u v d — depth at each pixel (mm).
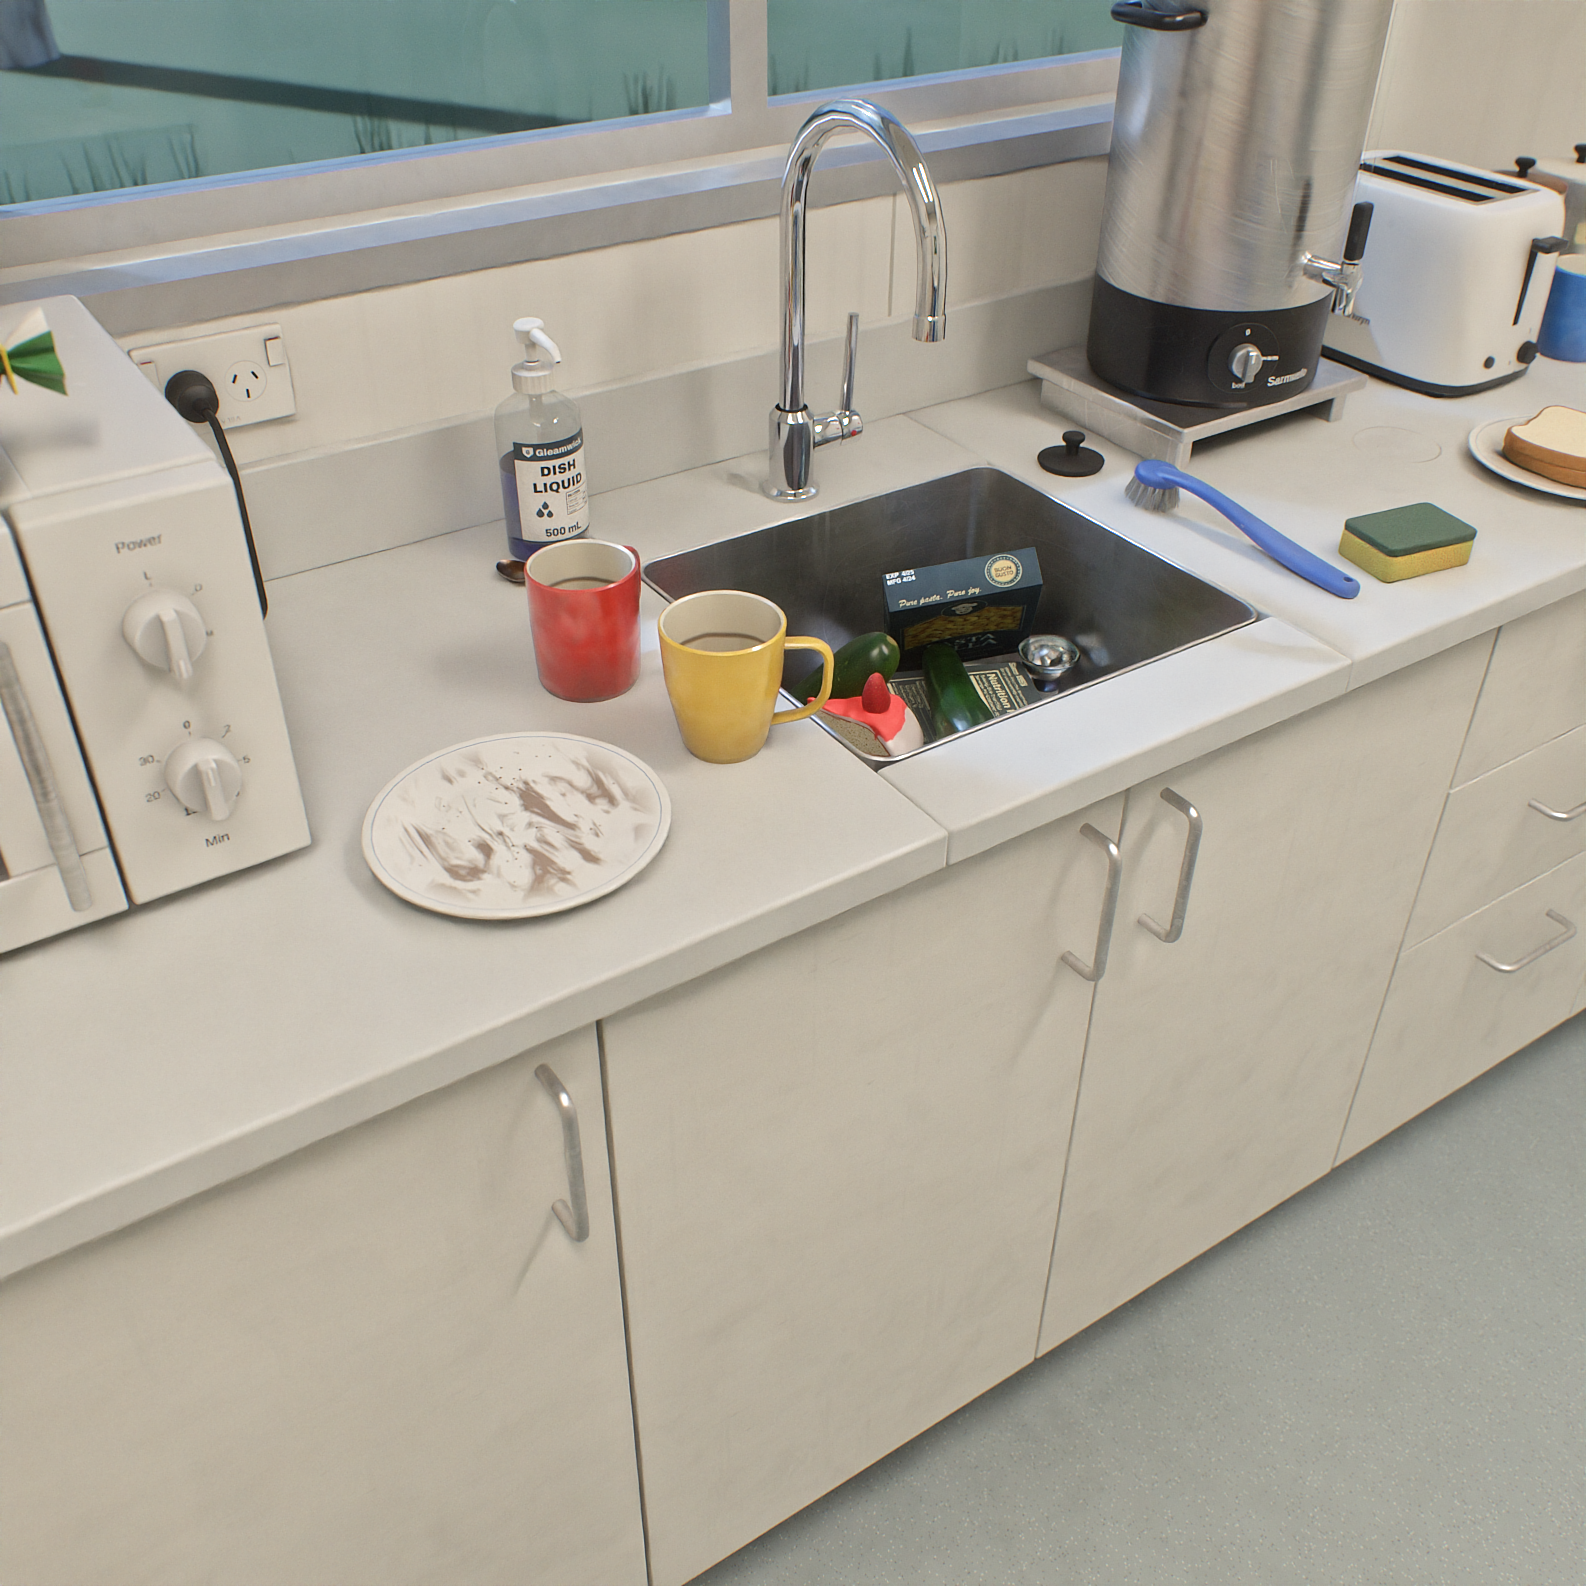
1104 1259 1570
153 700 879
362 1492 1074
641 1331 1168
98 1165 795
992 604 1373
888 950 1106
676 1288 1166
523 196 1352
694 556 1360
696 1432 1287
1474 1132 1997
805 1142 1167
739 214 1397
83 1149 804
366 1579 1127
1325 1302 1787
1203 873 1301
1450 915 1630
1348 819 1398
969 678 1384
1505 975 1804
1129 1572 1532
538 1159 1005
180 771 888
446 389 1327
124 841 912
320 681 1175
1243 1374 1711
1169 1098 1473
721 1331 1231
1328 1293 1797
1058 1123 1374
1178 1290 1799
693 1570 1404
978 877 1124
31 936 909
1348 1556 1547
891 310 1551
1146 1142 1492
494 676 1183
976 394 1648
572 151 1391
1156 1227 1602
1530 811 1614
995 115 1608
